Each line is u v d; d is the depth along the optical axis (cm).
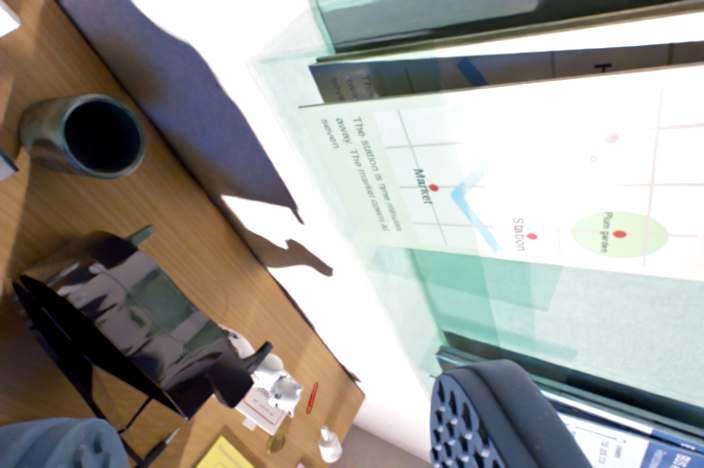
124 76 34.7
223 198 43.1
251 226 44.9
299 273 48.2
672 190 15.3
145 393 32.2
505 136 16.5
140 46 30.3
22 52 29.8
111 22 29.9
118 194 36.5
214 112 31.9
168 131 38.1
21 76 30.0
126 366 35.3
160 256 40.6
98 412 25.8
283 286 54.6
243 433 53.6
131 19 28.5
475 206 20.1
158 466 44.2
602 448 35.2
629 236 17.6
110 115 30.7
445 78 17.2
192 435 47.2
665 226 16.5
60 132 26.0
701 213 15.5
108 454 5.6
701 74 12.2
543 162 16.7
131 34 29.8
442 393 6.1
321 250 40.7
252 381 34.3
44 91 31.1
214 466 50.3
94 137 33.6
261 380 40.1
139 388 32.8
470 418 5.2
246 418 51.6
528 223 19.5
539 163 16.8
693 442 28.8
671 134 13.8
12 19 24.9
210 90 30.0
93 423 5.3
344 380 71.0
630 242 17.8
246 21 23.4
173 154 40.0
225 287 47.5
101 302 27.6
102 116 31.6
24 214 31.4
